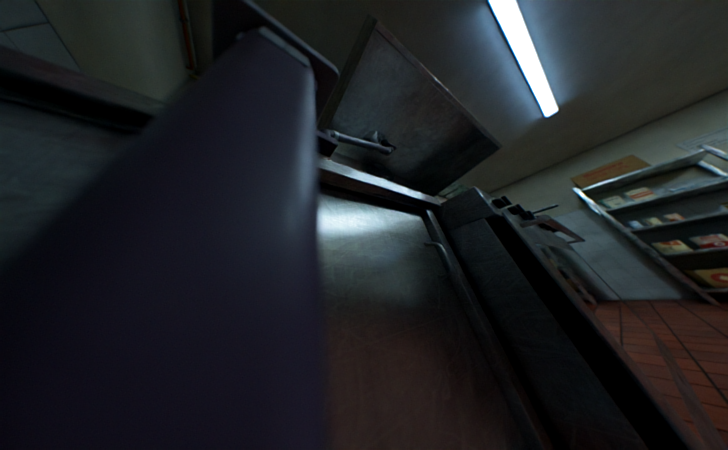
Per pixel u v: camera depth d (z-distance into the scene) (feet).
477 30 3.710
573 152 8.038
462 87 4.782
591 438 0.885
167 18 2.729
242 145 0.274
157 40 2.628
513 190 10.037
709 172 5.696
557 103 5.559
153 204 0.169
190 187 0.196
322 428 0.167
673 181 6.168
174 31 2.950
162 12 2.605
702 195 5.711
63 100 0.641
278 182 0.275
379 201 1.552
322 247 0.961
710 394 1.790
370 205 1.439
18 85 0.589
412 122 4.433
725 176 5.045
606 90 5.318
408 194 1.535
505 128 6.289
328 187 1.345
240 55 0.446
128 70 2.261
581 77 4.870
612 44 4.210
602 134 7.119
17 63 0.542
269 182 0.264
